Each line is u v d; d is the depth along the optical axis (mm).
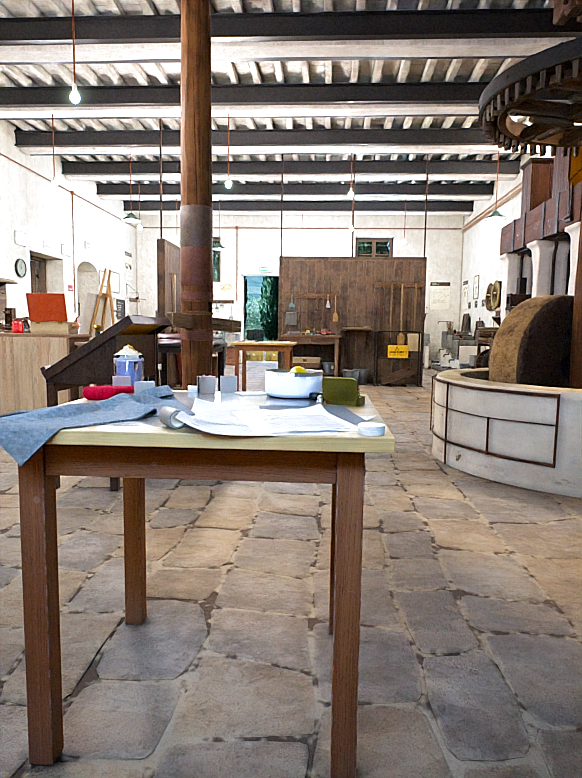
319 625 1755
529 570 2185
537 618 1817
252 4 5582
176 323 3935
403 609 1862
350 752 1129
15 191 9084
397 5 5408
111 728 1287
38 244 9841
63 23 5707
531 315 4082
